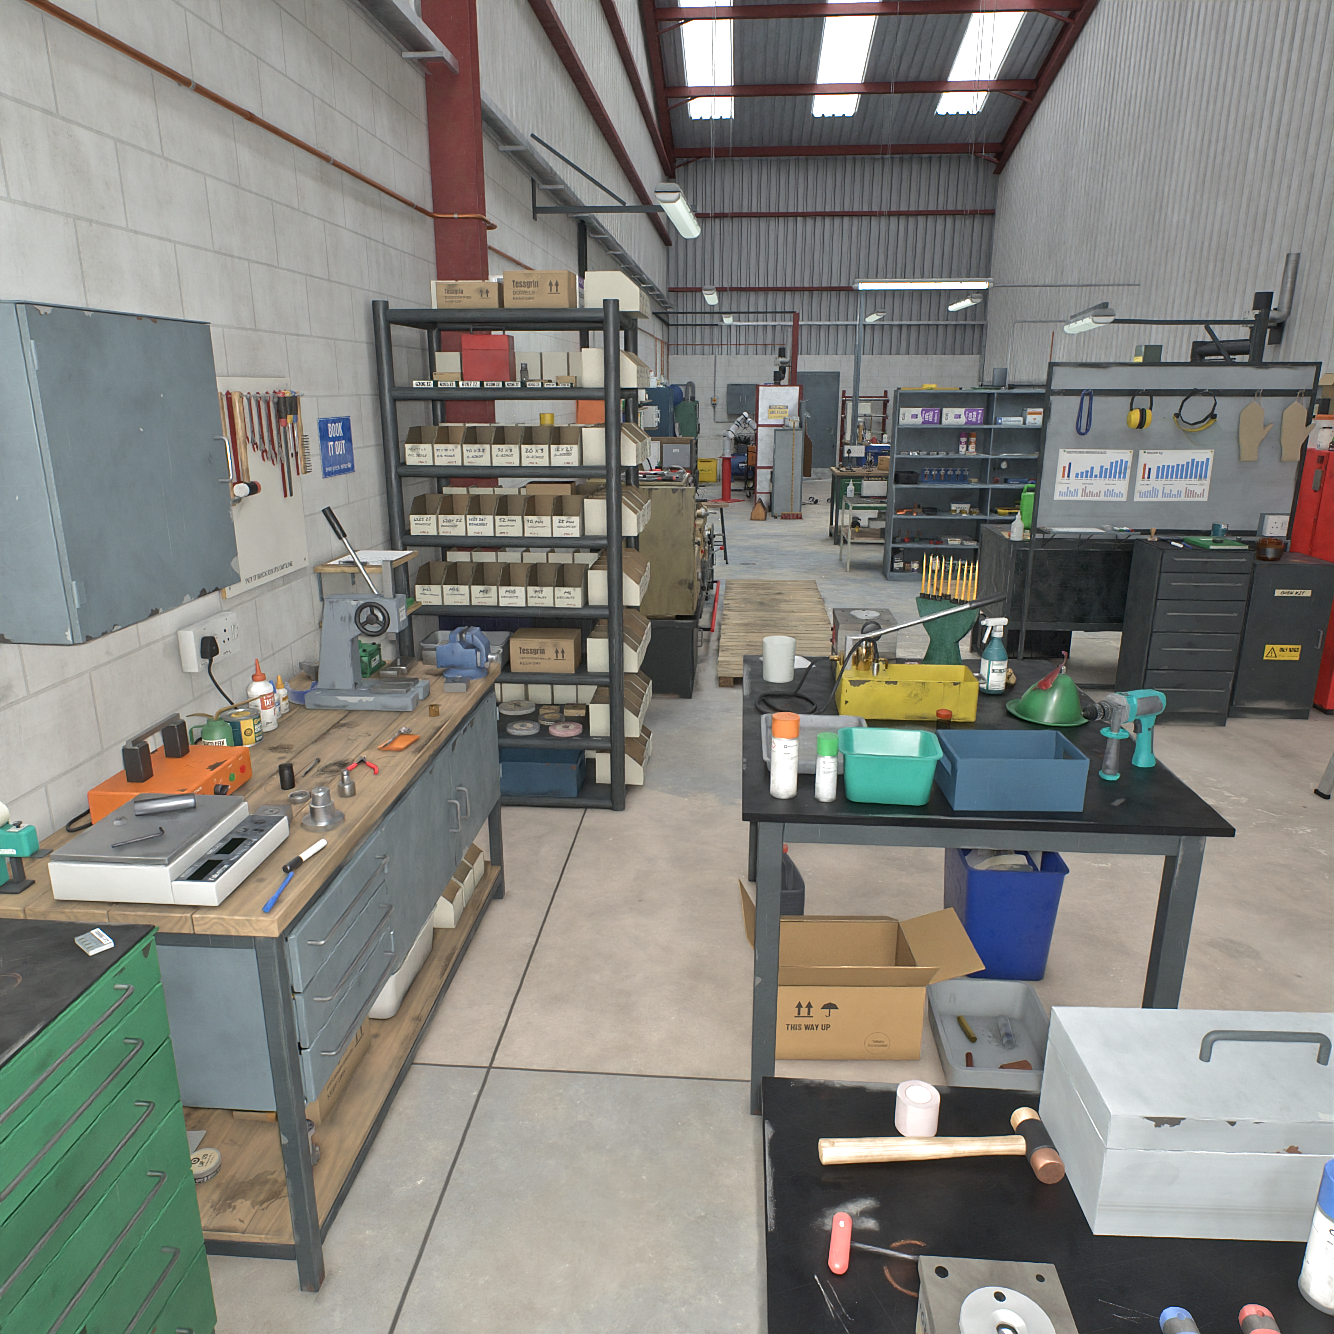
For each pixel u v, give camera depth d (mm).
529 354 4355
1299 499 5953
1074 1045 1213
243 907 1822
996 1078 2561
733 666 6297
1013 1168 1242
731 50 14731
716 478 19258
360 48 3759
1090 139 13095
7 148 1981
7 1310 1341
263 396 2982
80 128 2196
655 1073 2711
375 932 2203
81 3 2190
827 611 8252
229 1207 2094
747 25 14064
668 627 5806
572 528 4061
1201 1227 1136
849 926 3025
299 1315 2005
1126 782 2451
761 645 6806
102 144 2271
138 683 2452
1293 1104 1113
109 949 1596
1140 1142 1107
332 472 3580
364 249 3841
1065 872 2998
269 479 3080
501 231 5975
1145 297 11151
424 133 4520
